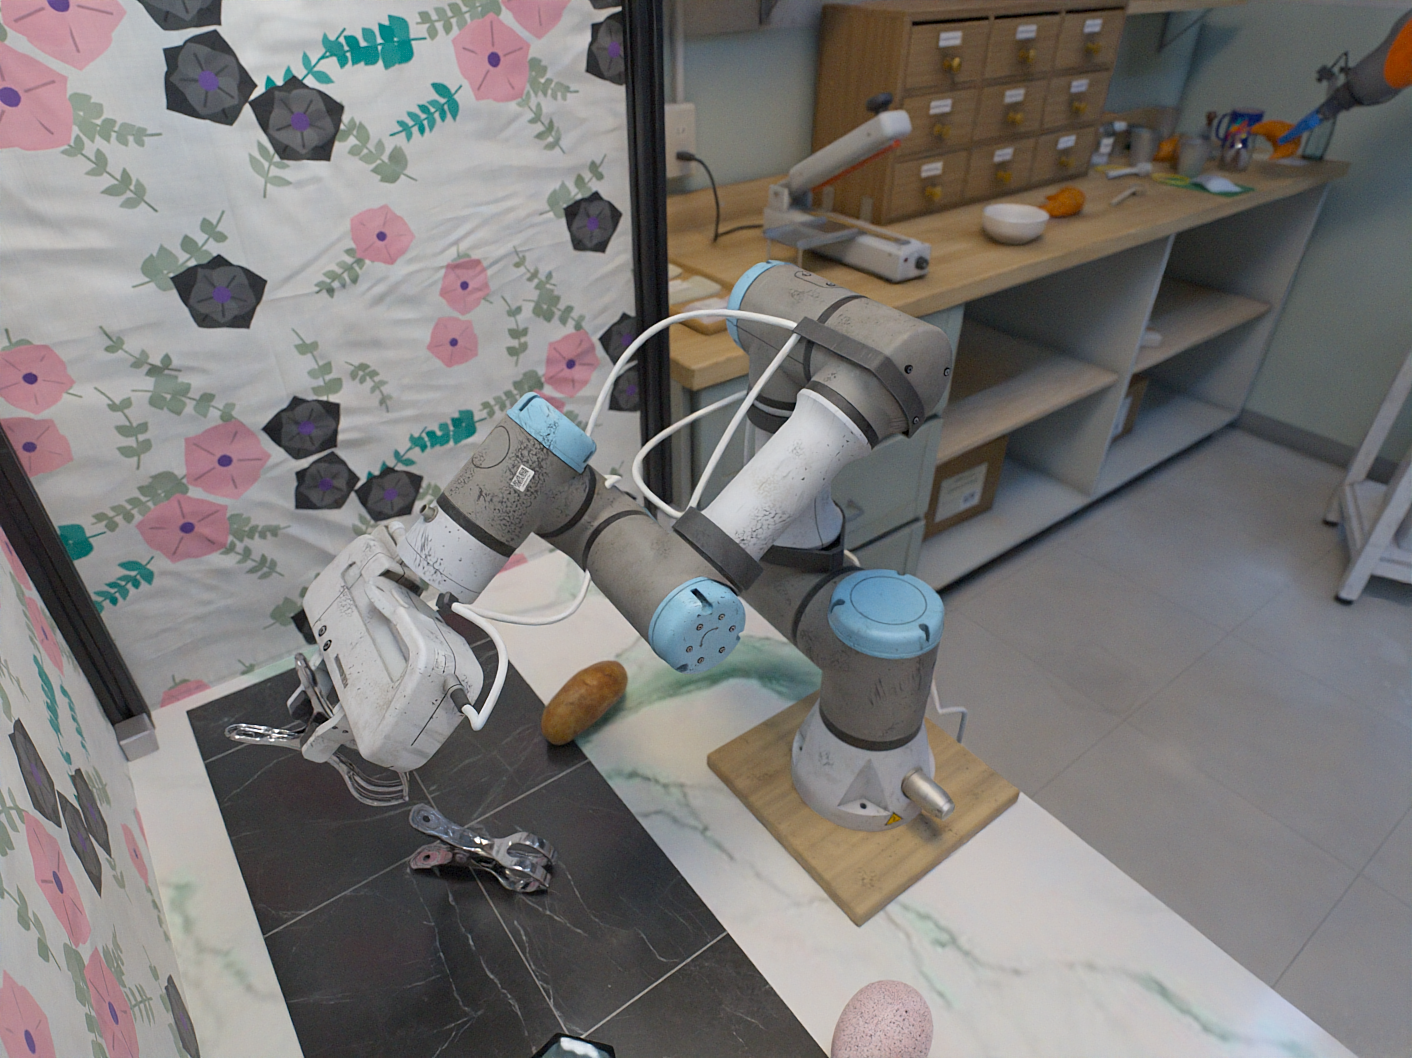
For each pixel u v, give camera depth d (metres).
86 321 0.690
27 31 0.594
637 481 0.660
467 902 0.704
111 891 0.554
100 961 0.466
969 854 0.746
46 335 0.679
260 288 0.756
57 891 0.443
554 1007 0.636
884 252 1.477
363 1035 0.620
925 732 0.751
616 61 0.855
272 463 0.833
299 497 0.865
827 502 0.726
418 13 0.732
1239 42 2.503
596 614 1.003
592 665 0.865
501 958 0.666
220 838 0.755
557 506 0.578
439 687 0.510
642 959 0.666
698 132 1.684
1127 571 2.236
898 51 1.599
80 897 0.480
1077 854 0.747
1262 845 1.569
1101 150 2.211
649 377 1.031
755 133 1.767
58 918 0.427
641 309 0.998
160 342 0.729
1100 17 1.892
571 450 0.564
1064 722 1.809
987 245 1.675
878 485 1.639
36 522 0.708
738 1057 0.609
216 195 0.704
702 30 1.593
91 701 0.770
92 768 0.655
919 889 0.719
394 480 0.920
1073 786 1.674
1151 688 1.891
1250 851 1.558
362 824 0.765
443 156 0.798
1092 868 0.736
